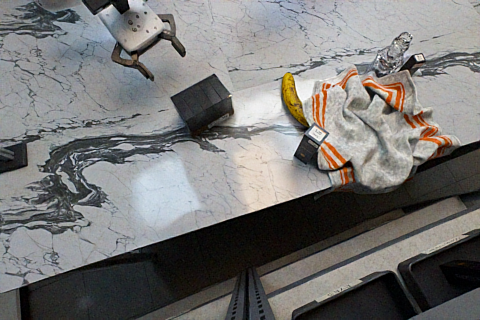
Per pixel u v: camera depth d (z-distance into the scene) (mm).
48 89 652
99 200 563
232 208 559
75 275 1254
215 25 722
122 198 564
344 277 523
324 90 609
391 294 506
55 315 1201
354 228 1235
